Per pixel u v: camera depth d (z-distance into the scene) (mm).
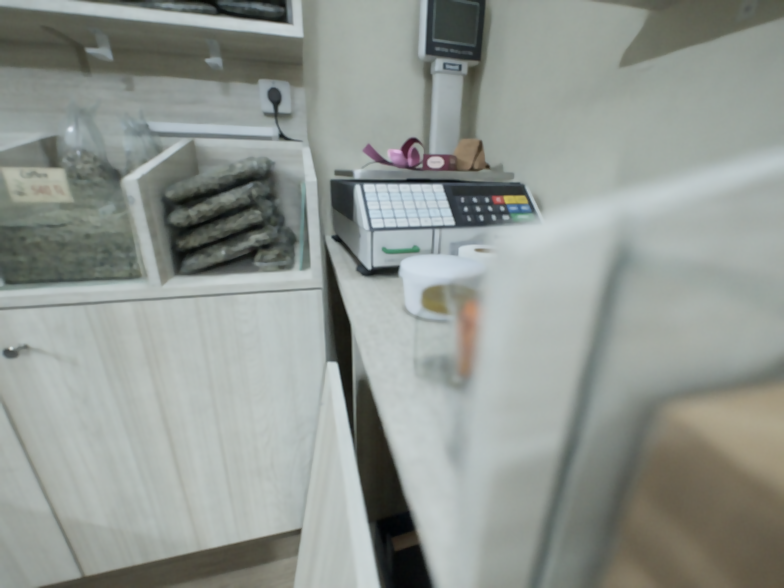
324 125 944
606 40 567
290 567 849
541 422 113
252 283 602
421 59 883
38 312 537
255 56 808
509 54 822
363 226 595
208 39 699
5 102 758
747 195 100
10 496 627
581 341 104
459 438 256
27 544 669
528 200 713
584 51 611
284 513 803
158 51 784
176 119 843
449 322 453
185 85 825
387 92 954
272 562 859
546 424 114
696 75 444
